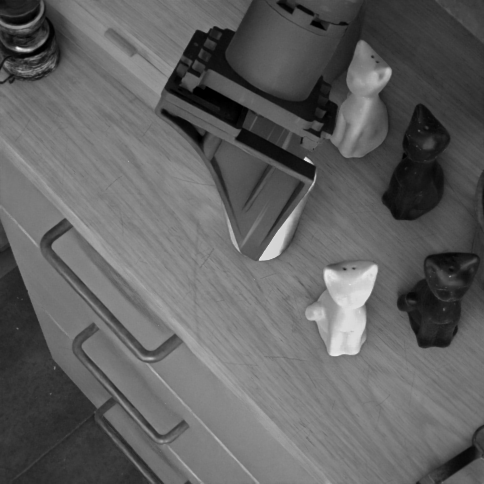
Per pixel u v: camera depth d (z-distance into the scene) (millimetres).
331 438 835
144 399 1303
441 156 943
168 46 868
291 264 897
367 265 775
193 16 881
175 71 664
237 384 853
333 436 836
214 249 901
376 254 902
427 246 906
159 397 1221
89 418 1765
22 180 1060
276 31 641
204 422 1118
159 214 913
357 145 930
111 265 922
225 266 894
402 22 1003
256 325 873
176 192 922
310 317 857
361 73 856
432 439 837
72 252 1092
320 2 628
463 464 818
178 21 878
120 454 1741
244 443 1037
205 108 646
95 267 1054
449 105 966
